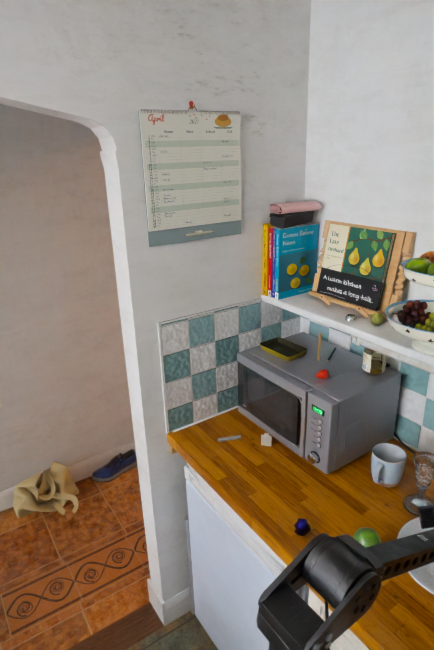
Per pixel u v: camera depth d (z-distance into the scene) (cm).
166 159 129.0
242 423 162.5
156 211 131.8
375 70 128.7
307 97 151.5
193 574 175.1
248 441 152.3
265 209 155.0
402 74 122.2
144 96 121.3
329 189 152.8
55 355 242.2
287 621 51.6
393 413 144.6
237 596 145.0
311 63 147.1
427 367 117.6
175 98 126.2
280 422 148.7
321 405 128.1
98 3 108.6
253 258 158.1
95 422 267.5
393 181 132.0
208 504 148.5
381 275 135.0
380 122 131.1
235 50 132.2
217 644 170.4
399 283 132.8
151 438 155.4
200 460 143.6
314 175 157.0
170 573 180.0
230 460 143.2
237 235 151.5
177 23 120.6
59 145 213.9
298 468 138.6
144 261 135.2
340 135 144.0
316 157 154.4
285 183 156.6
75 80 110.8
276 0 134.9
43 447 253.3
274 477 135.1
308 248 159.7
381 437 144.6
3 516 244.7
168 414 155.7
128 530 233.7
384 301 136.8
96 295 245.6
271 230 153.1
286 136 151.2
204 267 147.7
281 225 150.3
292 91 147.4
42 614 190.9
